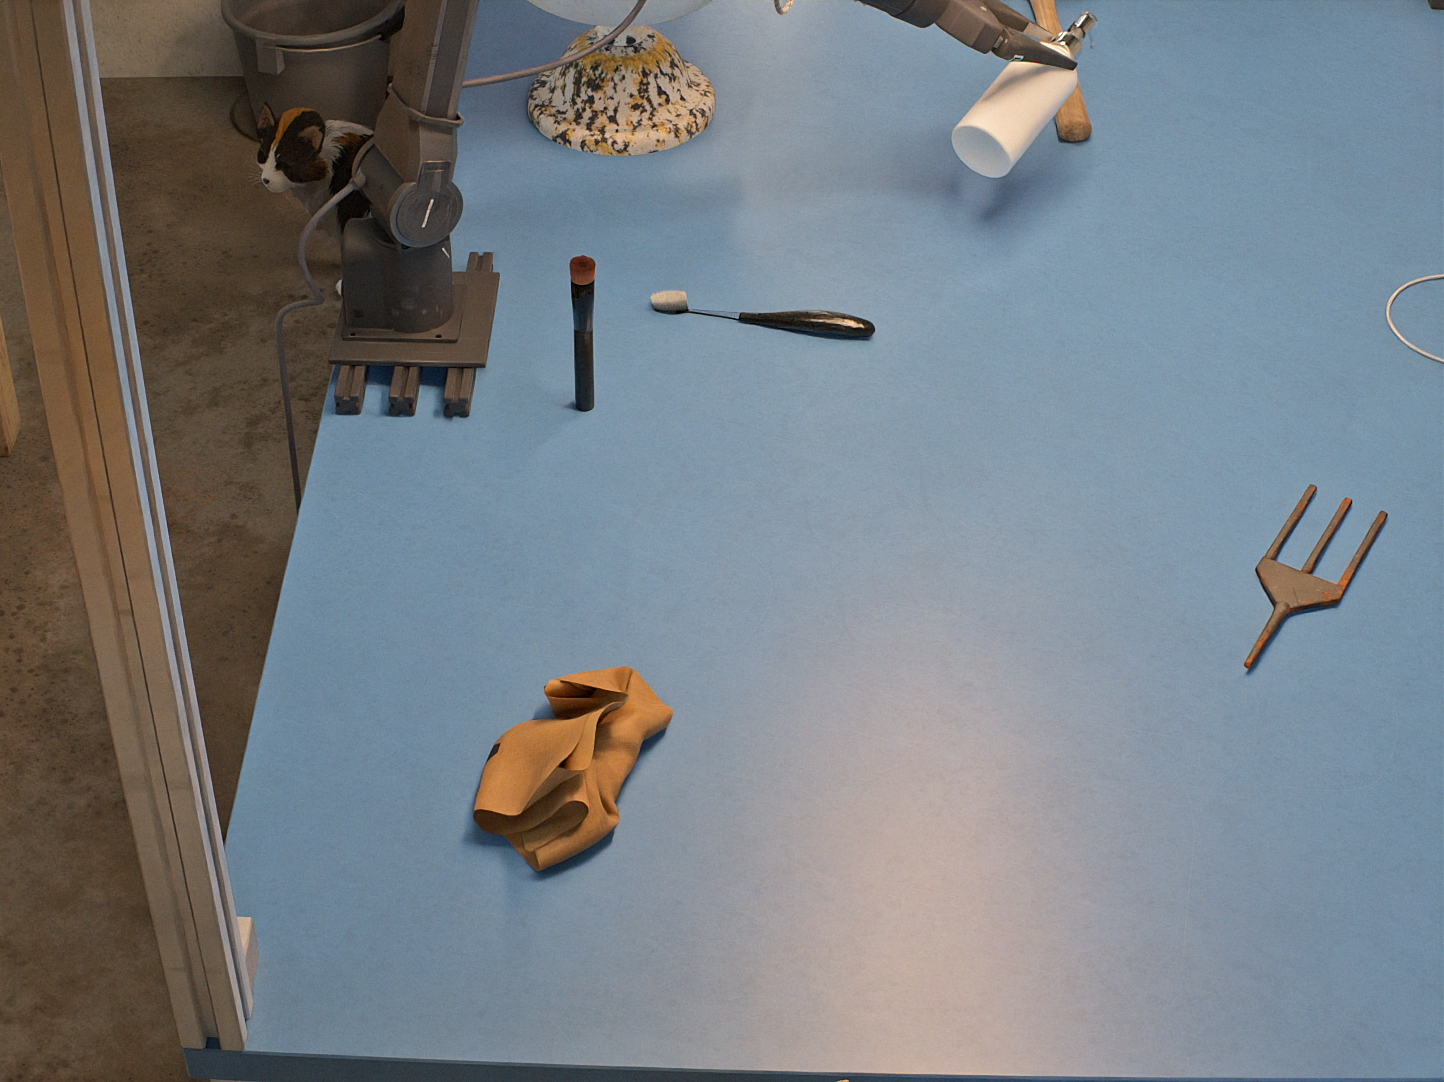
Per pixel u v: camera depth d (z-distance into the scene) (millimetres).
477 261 2080
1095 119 2321
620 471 1908
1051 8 2437
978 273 2122
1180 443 1958
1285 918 1594
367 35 3450
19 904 2522
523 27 2416
